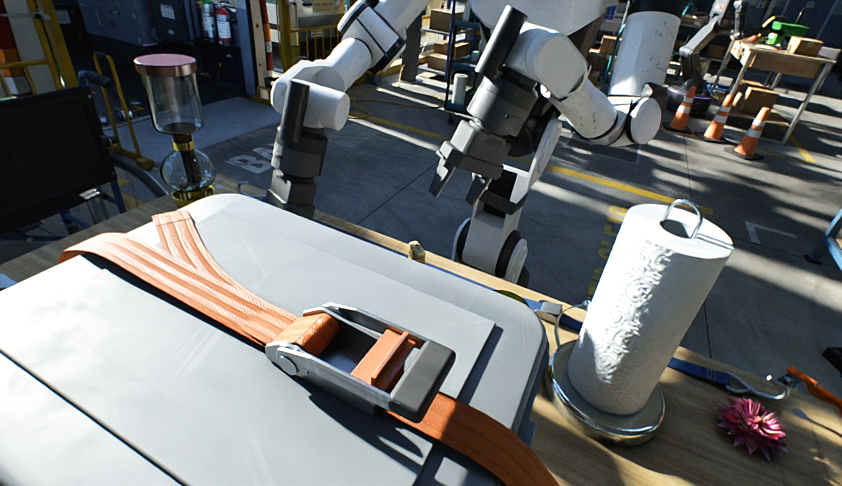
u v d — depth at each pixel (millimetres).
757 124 4010
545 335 398
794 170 3958
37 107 1215
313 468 270
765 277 2384
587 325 566
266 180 2717
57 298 366
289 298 396
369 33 857
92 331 341
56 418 284
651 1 735
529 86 626
